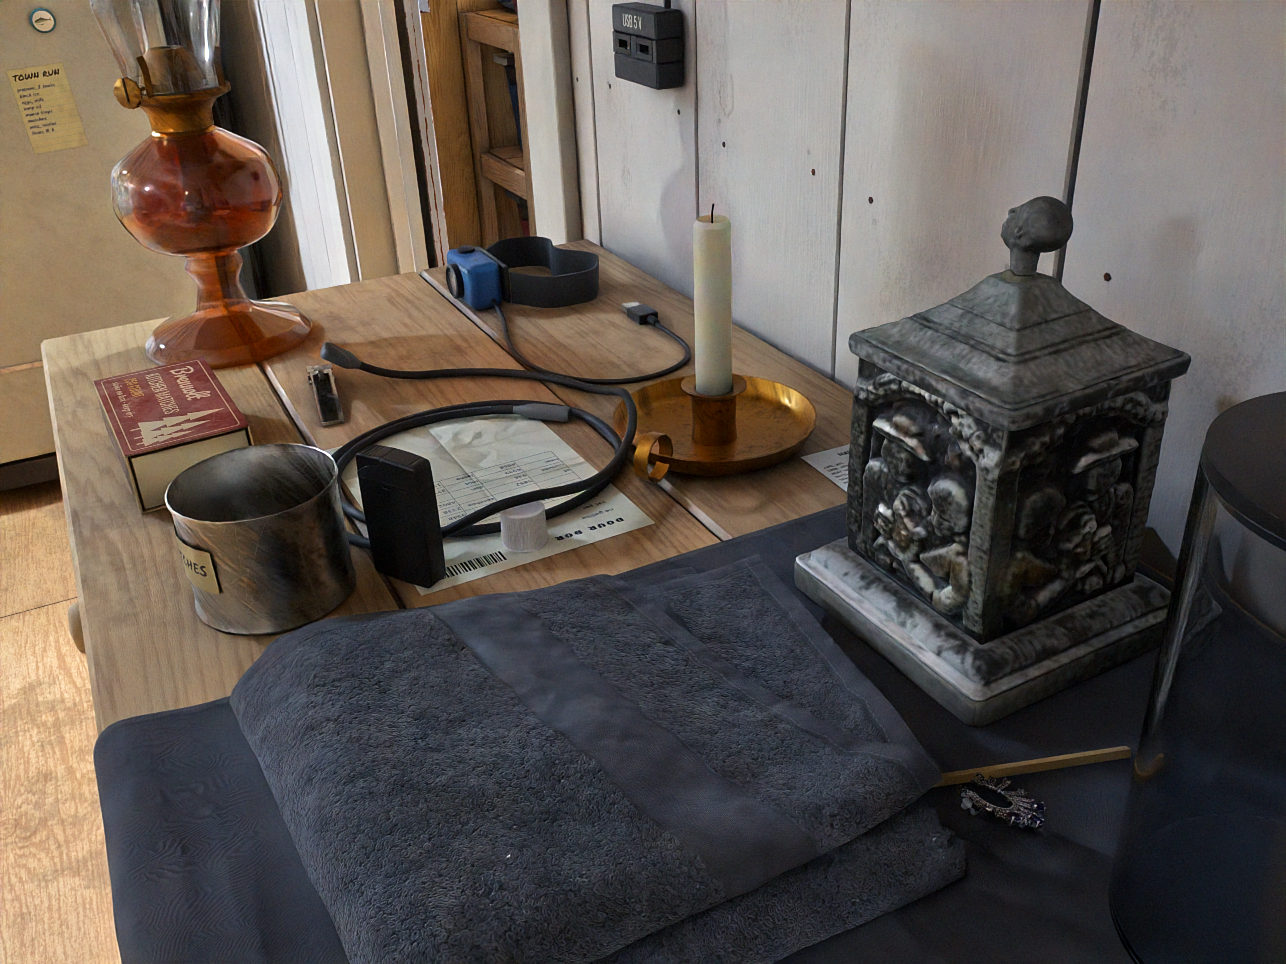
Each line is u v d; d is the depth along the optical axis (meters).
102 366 0.815
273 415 0.731
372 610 0.536
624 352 0.801
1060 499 0.438
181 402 0.665
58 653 1.958
